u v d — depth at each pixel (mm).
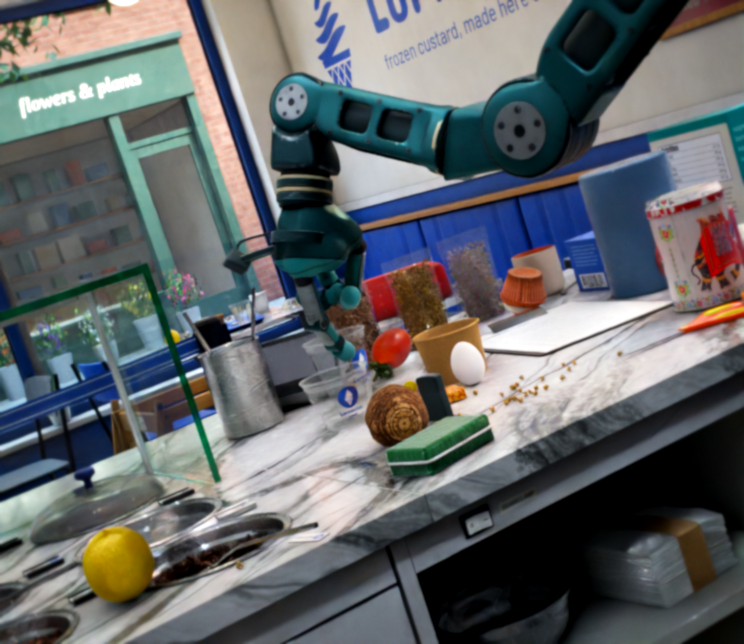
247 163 6183
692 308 1667
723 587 1461
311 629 1189
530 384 1552
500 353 1814
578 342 1708
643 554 1449
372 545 1193
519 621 1374
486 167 1193
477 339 1717
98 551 1167
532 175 1166
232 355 1801
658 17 1130
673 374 1374
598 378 1467
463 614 1523
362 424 1641
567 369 1545
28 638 1247
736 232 1801
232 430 1824
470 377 1644
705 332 1527
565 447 1302
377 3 5369
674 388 1372
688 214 1638
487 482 1256
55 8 5779
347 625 1202
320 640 1189
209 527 1359
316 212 1293
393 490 1271
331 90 1275
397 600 1228
